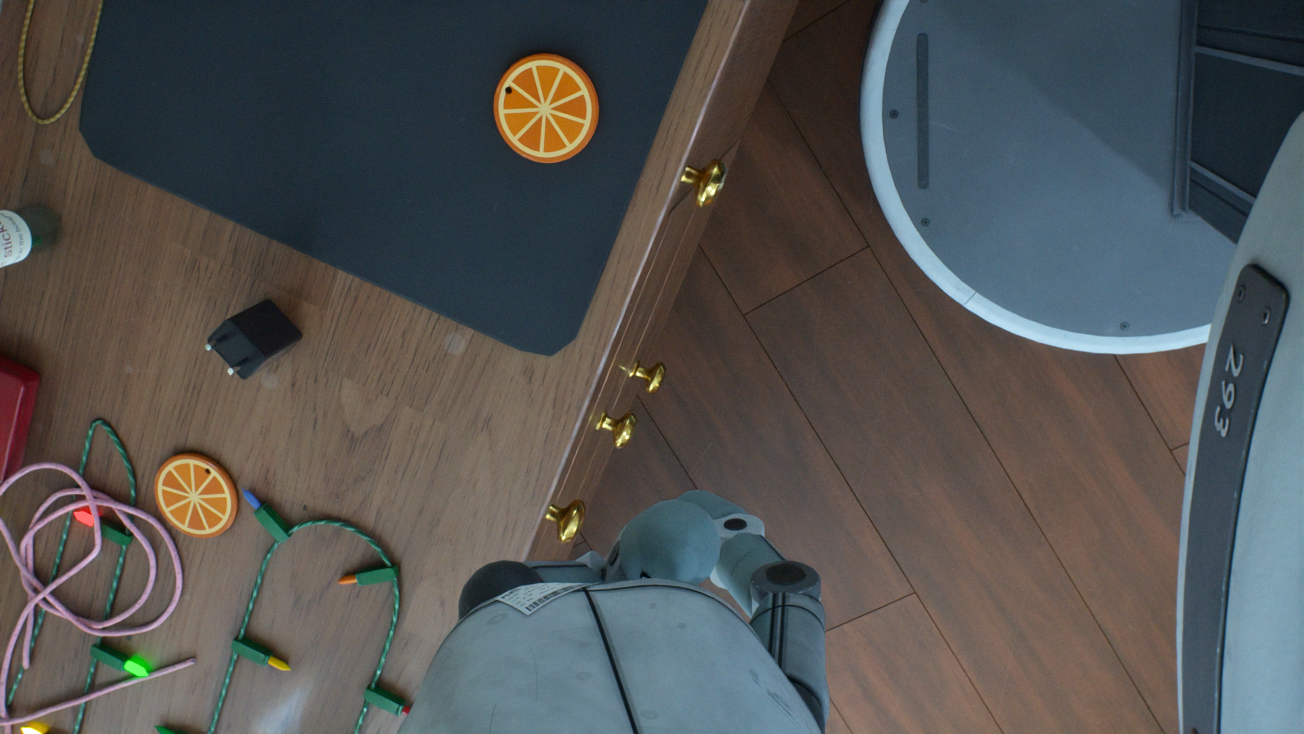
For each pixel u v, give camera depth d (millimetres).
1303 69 785
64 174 741
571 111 647
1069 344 1177
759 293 1483
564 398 700
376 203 693
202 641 810
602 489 1603
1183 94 1085
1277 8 840
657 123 642
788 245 1458
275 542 769
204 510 776
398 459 737
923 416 1474
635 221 662
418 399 723
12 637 844
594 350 688
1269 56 859
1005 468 1466
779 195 1445
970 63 1128
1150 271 1138
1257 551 261
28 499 814
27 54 725
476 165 673
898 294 1443
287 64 684
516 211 674
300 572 777
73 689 849
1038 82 1119
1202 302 1135
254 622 796
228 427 761
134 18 699
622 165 653
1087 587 1481
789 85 1409
